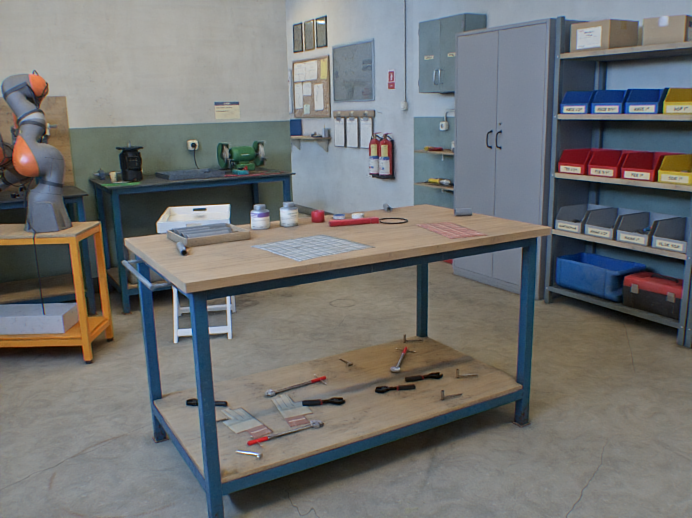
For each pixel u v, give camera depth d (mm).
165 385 3071
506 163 4366
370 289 4654
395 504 2099
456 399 2448
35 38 4193
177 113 4766
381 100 6346
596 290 3881
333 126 7239
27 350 3567
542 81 3993
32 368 3306
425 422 2322
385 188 6499
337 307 4244
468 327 3796
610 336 3584
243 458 2060
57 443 2531
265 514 2060
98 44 4398
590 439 2475
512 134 4280
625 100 3558
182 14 4646
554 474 2244
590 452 2380
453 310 4124
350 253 2038
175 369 3264
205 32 4755
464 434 2545
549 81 3967
